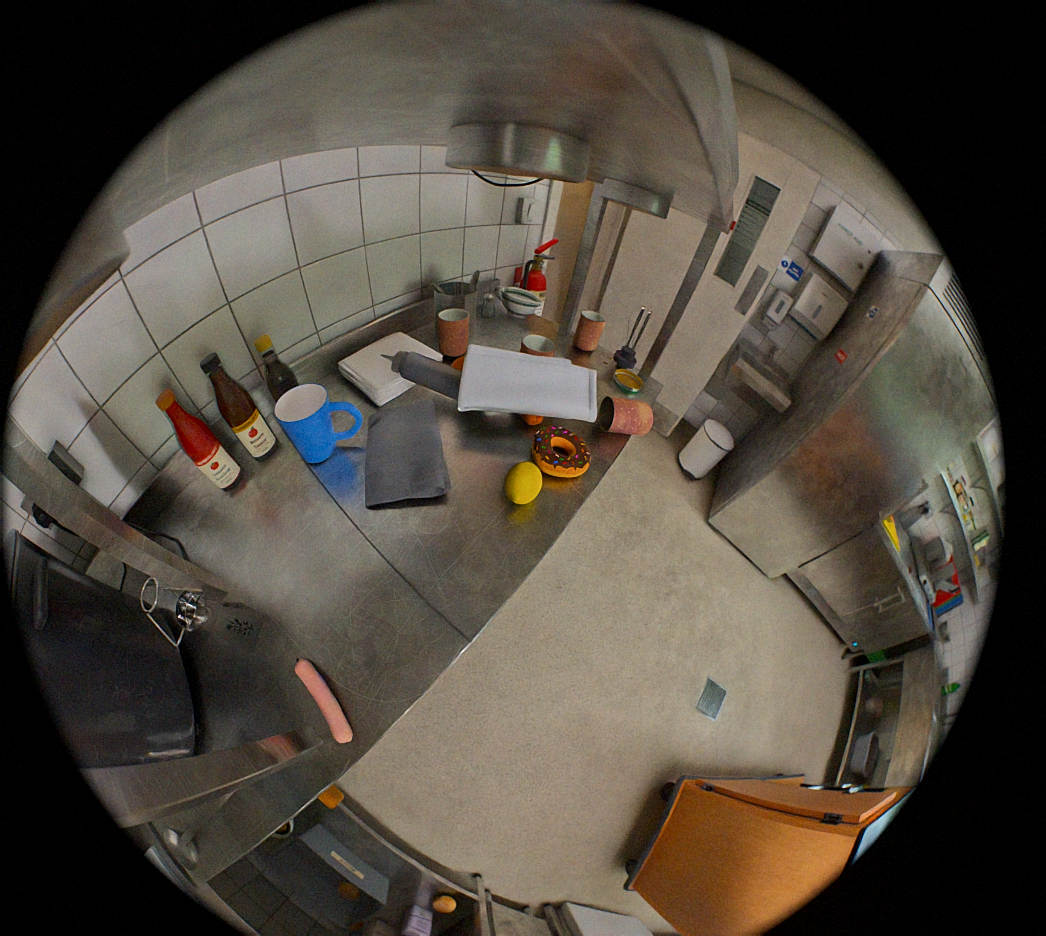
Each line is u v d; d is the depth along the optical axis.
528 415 0.501
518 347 0.661
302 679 0.248
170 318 0.199
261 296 0.324
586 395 0.448
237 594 0.296
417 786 0.754
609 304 1.513
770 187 0.494
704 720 0.950
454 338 0.558
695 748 0.873
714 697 1.012
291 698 0.247
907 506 0.676
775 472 1.025
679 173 0.104
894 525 0.648
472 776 0.808
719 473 1.757
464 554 0.383
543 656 1.107
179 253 0.147
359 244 0.404
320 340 0.495
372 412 0.497
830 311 0.656
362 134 0.091
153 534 0.280
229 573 0.308
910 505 0.650
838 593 0.956
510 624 1.167
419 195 0.402
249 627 0.261
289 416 0.376
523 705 0.991
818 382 0.822
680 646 1.158
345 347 0.536
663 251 1.070
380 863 0.419
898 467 0.453
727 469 1.640
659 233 1.006
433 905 0.315
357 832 0.482
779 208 0.488
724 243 0.823
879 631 0.702
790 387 1.135
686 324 1.287
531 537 0.407
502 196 0.539
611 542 1.422
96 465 0.161
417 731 0.885
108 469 0.188
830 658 1.067
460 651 0.317
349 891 0.282
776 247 0.644
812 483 0.882
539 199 0.624
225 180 0.122
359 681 0.279
